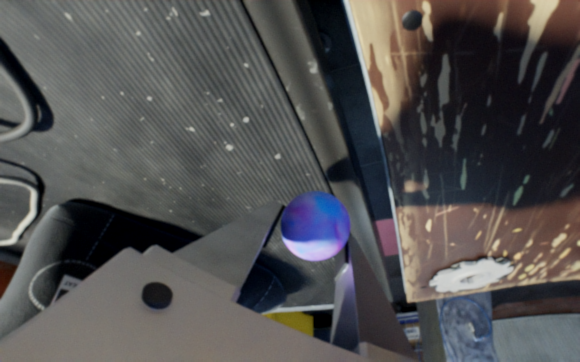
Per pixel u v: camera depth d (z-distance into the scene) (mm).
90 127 173
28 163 204
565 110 136
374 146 1227
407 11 106
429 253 275
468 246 263
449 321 1287
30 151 193
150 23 121
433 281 326
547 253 276
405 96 139
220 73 144
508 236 247
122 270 55
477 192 196
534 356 2683
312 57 136
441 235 246
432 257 282
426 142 162
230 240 108
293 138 178
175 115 166
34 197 233
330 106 159
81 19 119
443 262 292
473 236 247
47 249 200
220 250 99
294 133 175
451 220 226
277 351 54
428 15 106
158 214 255
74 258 206
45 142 185
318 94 153
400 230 241
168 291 54
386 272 355
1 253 359
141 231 256
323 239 136
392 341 91
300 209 140
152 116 166
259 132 175
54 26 121
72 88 149
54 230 210
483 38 111
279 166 199
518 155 165
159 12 117
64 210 224
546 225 230
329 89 155
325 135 176
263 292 318
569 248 265
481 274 312
